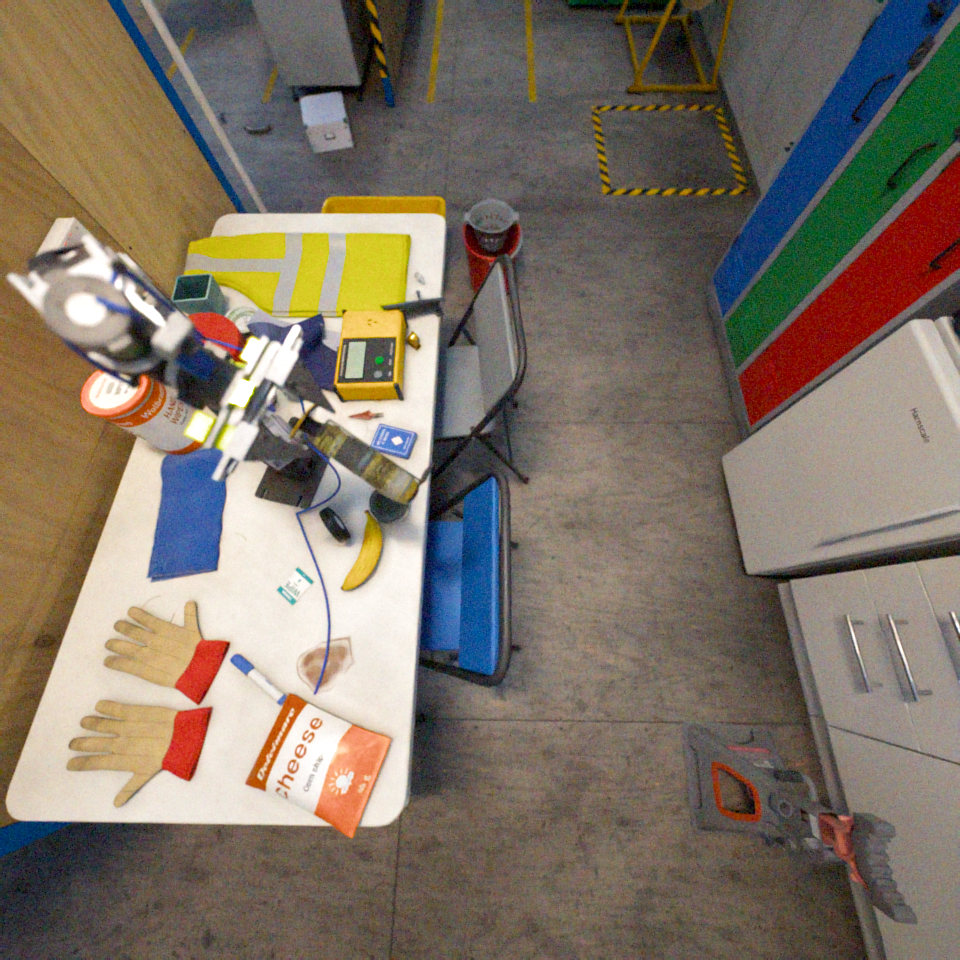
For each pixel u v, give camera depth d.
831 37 1.749
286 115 2.576
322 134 2.361
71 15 0.794
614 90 2.644
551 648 1.420
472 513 0.912
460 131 2.500
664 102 2.592
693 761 1.291
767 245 1.524
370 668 0.729
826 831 0.920
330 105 2.368
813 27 1.848
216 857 1.216
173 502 0.840
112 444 0.886
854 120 1.140
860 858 0.817
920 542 0.887
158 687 0.721
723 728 1.324
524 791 1.269
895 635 0.955
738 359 1.700
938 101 0.940
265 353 0.435
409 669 0.728
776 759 1.173
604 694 1.366
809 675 1.339
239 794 0.662
